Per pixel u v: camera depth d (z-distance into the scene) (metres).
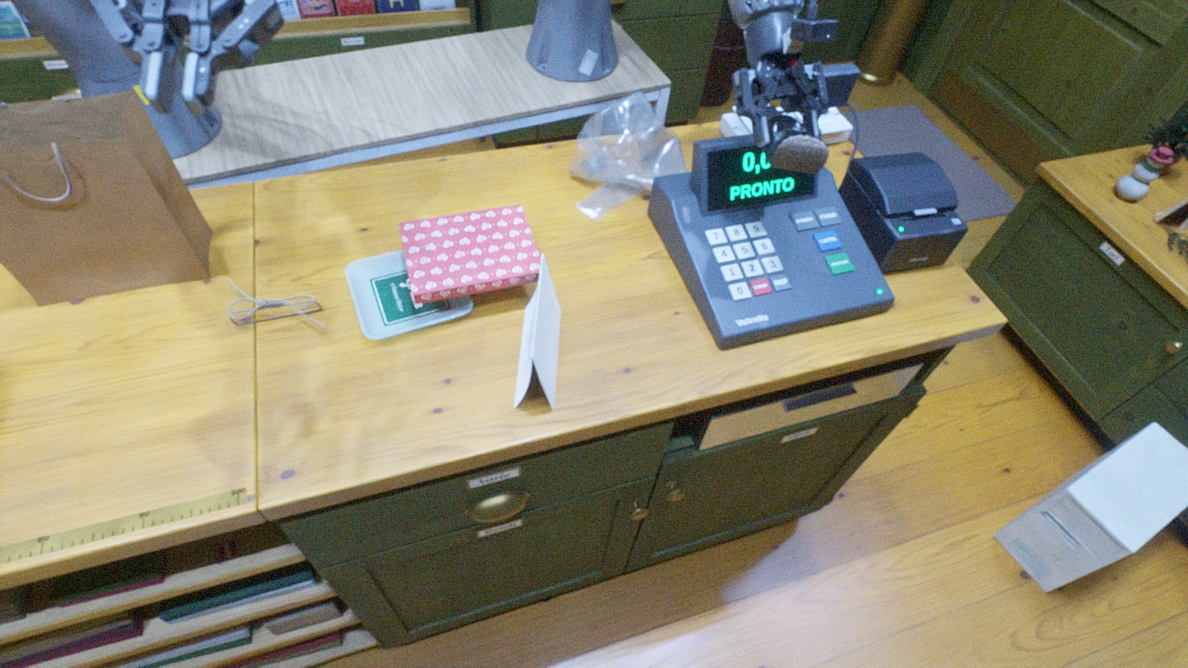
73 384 0.839
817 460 1.378
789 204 1.075
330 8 2.142
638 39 2.391
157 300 0.933
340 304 0.958
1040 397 2.130
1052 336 2.054
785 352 0.977
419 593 1.222
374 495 0.860
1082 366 1.979
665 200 1.047
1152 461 1.625
